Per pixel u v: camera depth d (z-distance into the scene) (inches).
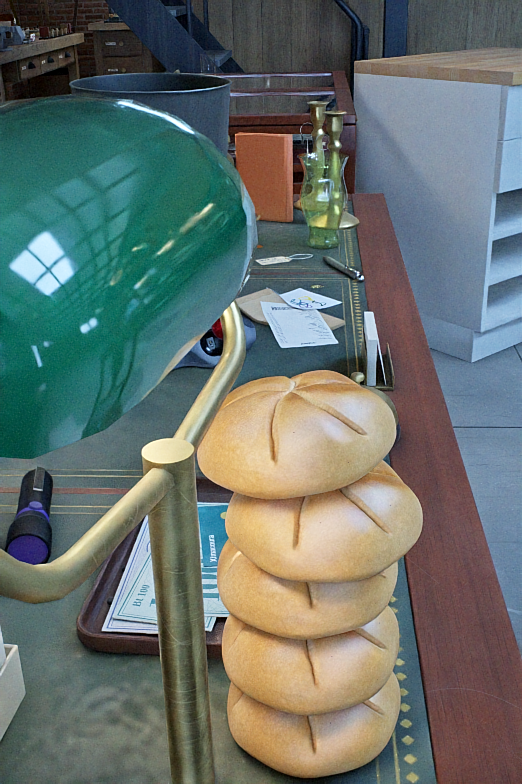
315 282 53.36
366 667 19.38
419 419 36.54
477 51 129.82
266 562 18.02
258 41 185.08
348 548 17.59
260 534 18.03
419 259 120.73
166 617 13.00
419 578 26.91
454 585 26.56
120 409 9.23
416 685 22.87
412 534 18.63
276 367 41.81
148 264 9.57
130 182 10.15
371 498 18.30
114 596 26.20
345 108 86.41
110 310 8.75
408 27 182.34
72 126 10.72
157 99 42.41
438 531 29.16
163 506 12.16
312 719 20.05
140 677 23.36
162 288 9.69
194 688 13.57
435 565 27.48
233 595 19.40
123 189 9.93
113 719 22.05
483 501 87.57
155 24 158.58
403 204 120.11
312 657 19.40
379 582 19.37
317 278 54.06
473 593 26.19
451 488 31.58
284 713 20.07
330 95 98.56
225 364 14.35
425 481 32.06
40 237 8.38
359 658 19.36
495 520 84.48
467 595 26.12
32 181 8.96
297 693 19.10
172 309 9.96
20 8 283.30
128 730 21.71
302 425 17.37
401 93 114.95
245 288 52.62
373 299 50.27
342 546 17.58
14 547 27.38
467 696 22.46
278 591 18.79
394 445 34.57
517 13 180.09
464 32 182.13
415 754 20.84
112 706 22.45
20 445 8.23
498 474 92.22
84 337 8.41
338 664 19.24
